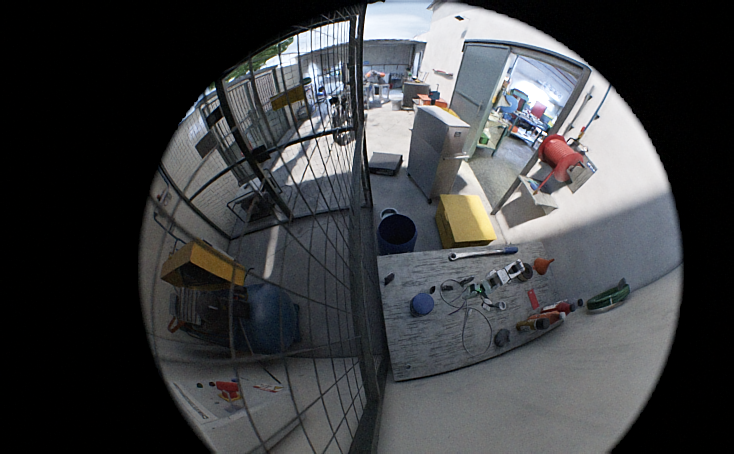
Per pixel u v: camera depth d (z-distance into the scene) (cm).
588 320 56.5
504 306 75.4
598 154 46.1
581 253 92.6
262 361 90.9
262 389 23.2
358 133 72.3
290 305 103.7
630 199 32.2
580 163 59.1
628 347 13.0
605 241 65.9
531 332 75.4
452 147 132.7
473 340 72.2
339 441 20.7
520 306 80.0
